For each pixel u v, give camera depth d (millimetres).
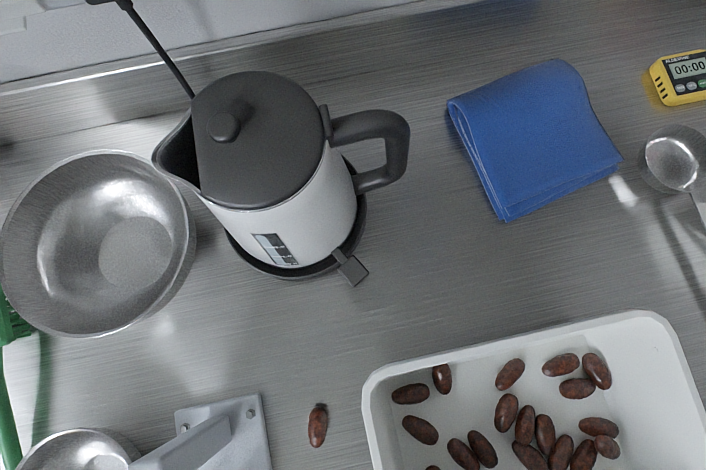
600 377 458
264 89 321
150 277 508
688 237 515
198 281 510
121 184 508
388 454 402
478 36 547
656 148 536
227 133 291
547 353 482
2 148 554
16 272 445
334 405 475
